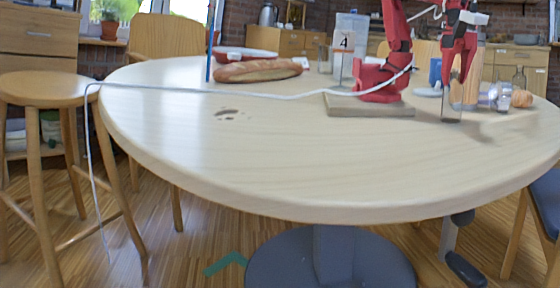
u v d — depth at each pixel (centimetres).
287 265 68.5
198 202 91.9
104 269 37.9
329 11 365.7
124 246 50.8
